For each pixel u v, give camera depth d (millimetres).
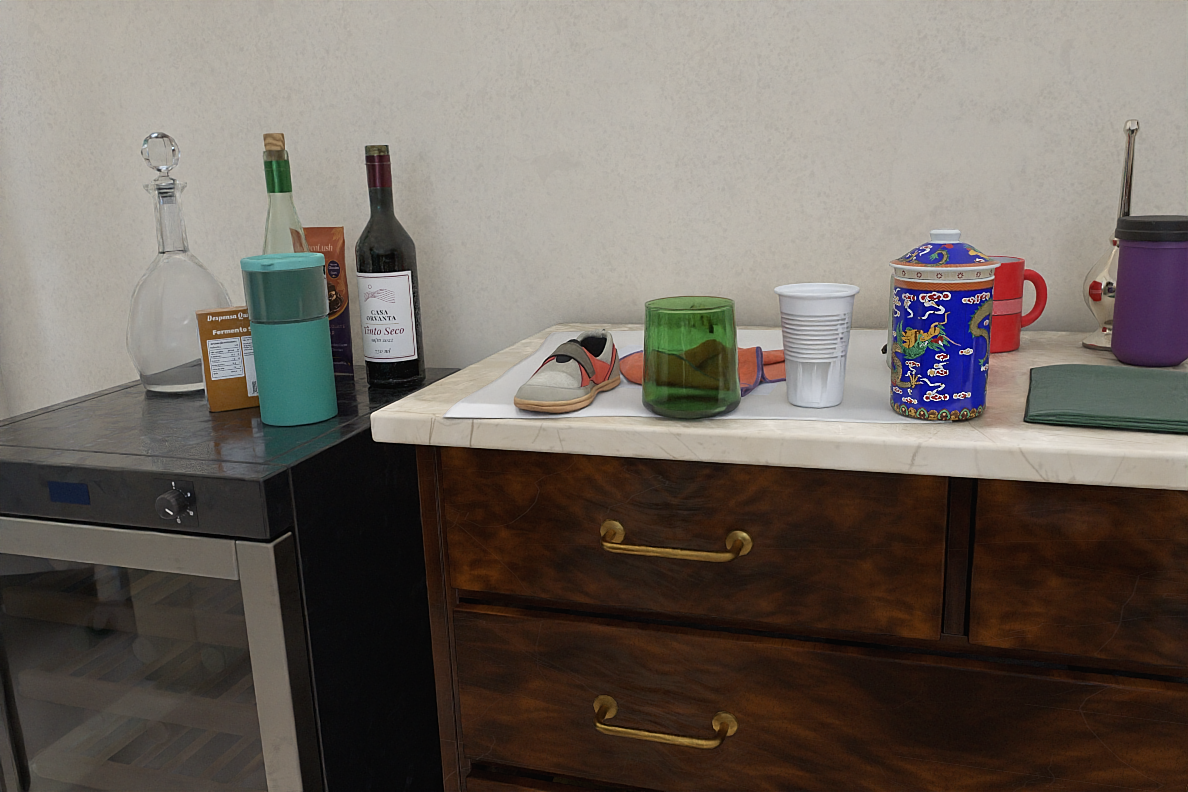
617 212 1275
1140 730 752
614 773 909
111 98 1473
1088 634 747
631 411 841
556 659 899
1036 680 768
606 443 809
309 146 1390
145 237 1514
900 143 1151
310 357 1066
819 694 827
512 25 1260
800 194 1199
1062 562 741
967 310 749
